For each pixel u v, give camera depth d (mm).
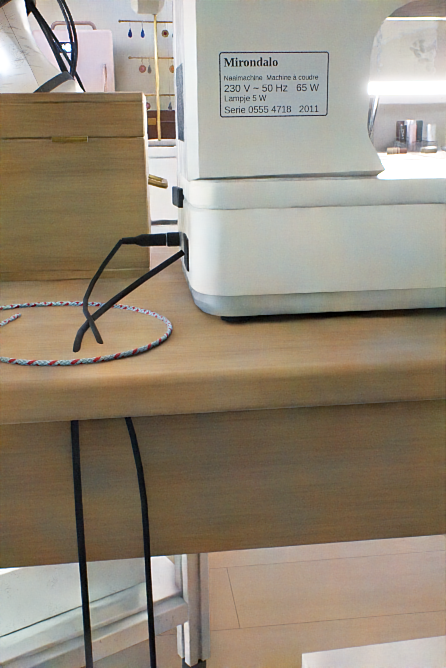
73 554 470
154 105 2170
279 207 486
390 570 1534
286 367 421
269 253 491
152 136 2035
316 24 479
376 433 473
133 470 460
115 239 648
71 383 406
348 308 511
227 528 478
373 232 496
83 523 448
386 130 2266
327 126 496
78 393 407
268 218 485
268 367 421
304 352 446
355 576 1516
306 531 485
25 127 619
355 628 1364
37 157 626
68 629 1136
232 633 1355
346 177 504
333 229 492
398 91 2204
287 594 1462
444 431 478
